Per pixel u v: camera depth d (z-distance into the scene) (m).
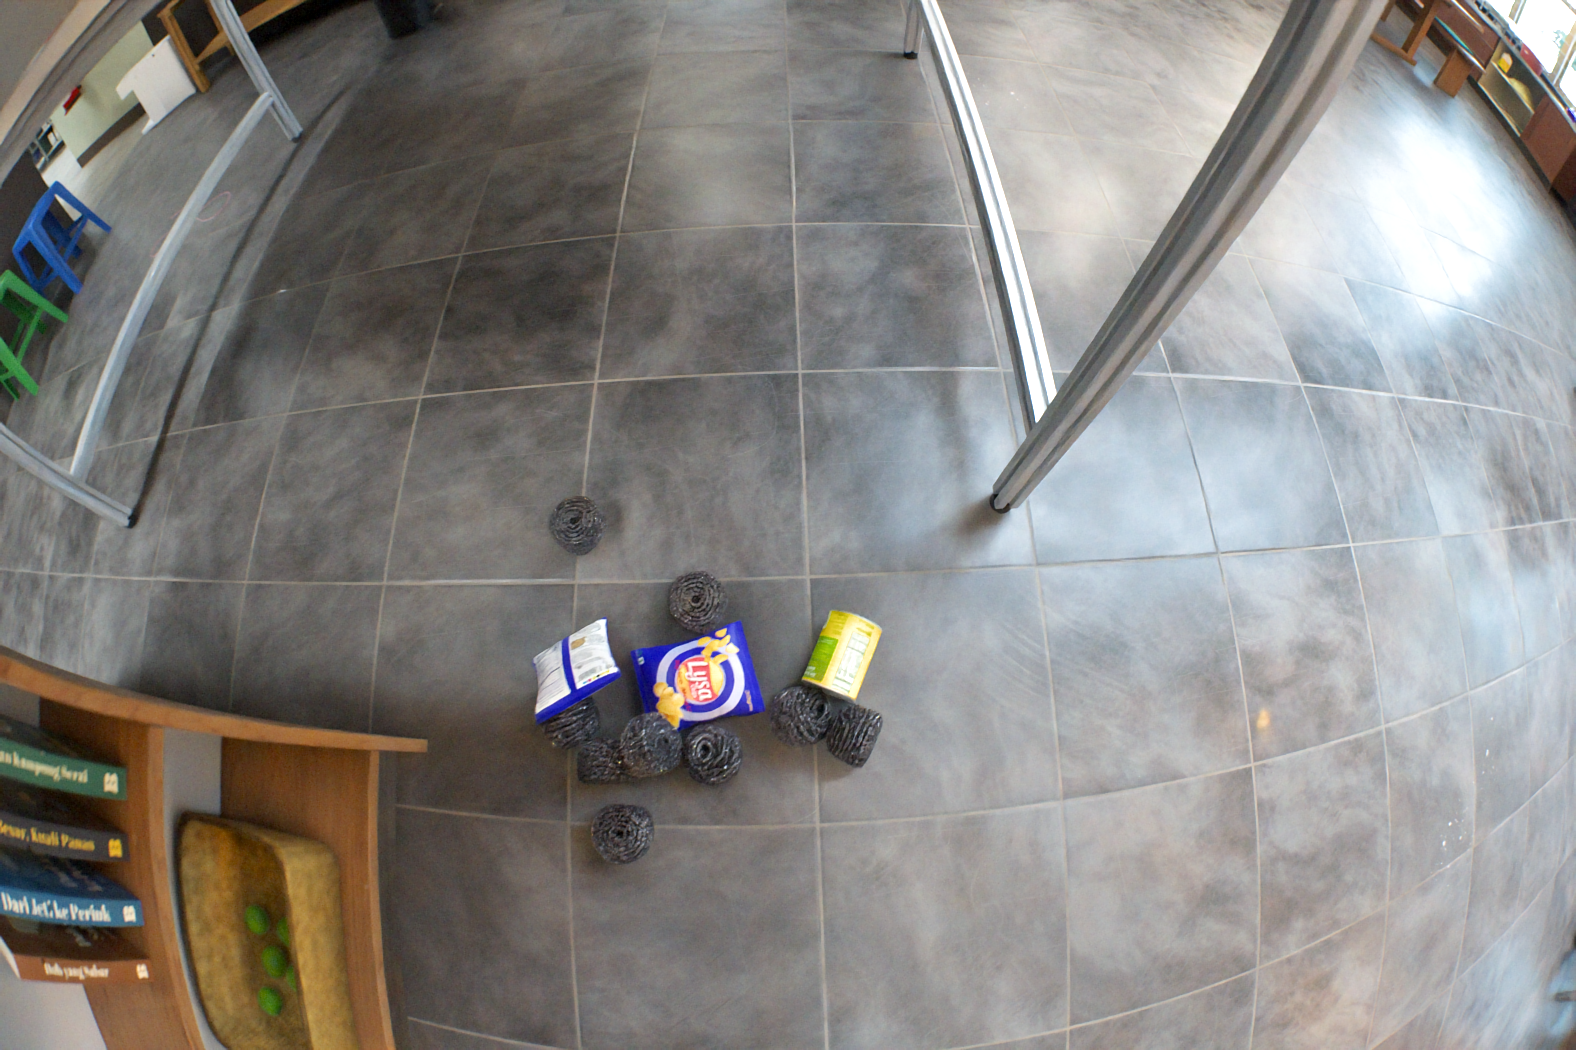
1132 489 0.954
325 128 1.348
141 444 0.984
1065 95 1.335
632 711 0.833
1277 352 1.066
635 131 1.249
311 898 0.534
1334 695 0.829
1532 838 0.659
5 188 0.632
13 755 0.168
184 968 0.427
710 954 0.720
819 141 1.231
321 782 0.650
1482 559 0.911
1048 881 0.752
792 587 0.897
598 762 0.734
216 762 0.636
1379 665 0.843
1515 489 0.976
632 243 1.122
